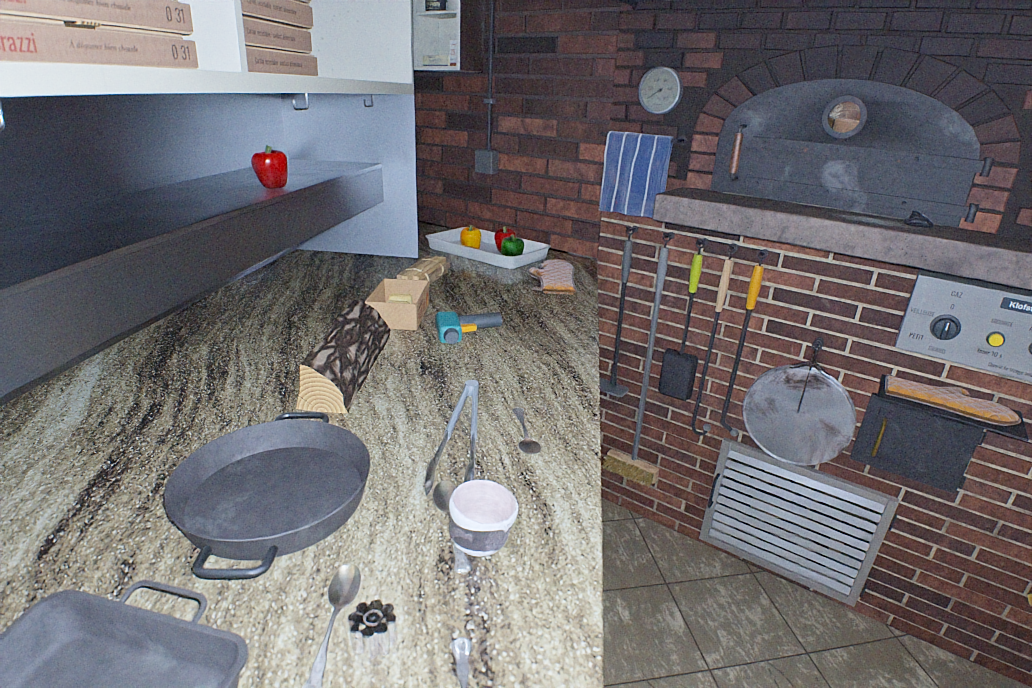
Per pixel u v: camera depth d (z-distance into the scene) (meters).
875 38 1.202
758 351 1.591
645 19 1.477
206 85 0.701
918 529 1.472
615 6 1.515
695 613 1.627
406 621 0.543
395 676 0.490
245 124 1.419
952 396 1.248
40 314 0.605
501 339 1.184
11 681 0.447
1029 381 1.231
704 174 1.518
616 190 1.613
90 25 0.558
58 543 0.604
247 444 0.766
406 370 1.035
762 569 1.795
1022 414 1.255
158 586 0.507
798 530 1.660
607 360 1.903
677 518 1.929
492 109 1.851
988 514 1.355
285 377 0.990
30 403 0.867
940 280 1.216
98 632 0.496
